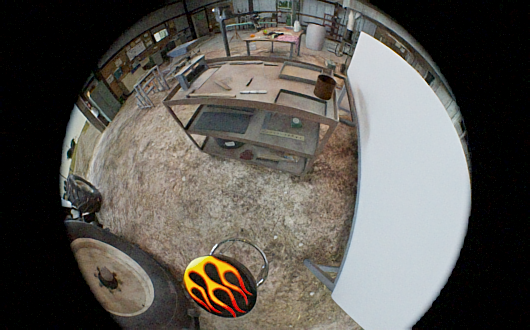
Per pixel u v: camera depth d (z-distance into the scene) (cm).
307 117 55.1
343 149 142.3
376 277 25.0
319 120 54.2
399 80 23.3
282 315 91.7
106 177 142.9
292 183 132.0
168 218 123.0
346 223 118.9
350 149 142.3
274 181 132.9
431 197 14.3
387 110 37.6
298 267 108.9
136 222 120.0
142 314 20.4
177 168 139.7
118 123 192.4
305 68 70.1
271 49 231.7
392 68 24.7
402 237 22.1
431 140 14.3
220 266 45.8
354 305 25.8
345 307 29.3
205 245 115.9
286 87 62.8
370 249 35.4
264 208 125.8
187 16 190.1
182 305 52.4
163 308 37.7
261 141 91.6
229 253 114.0
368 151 55.3
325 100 60.0
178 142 150.4
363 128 62.6
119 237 73.9
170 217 123.4
